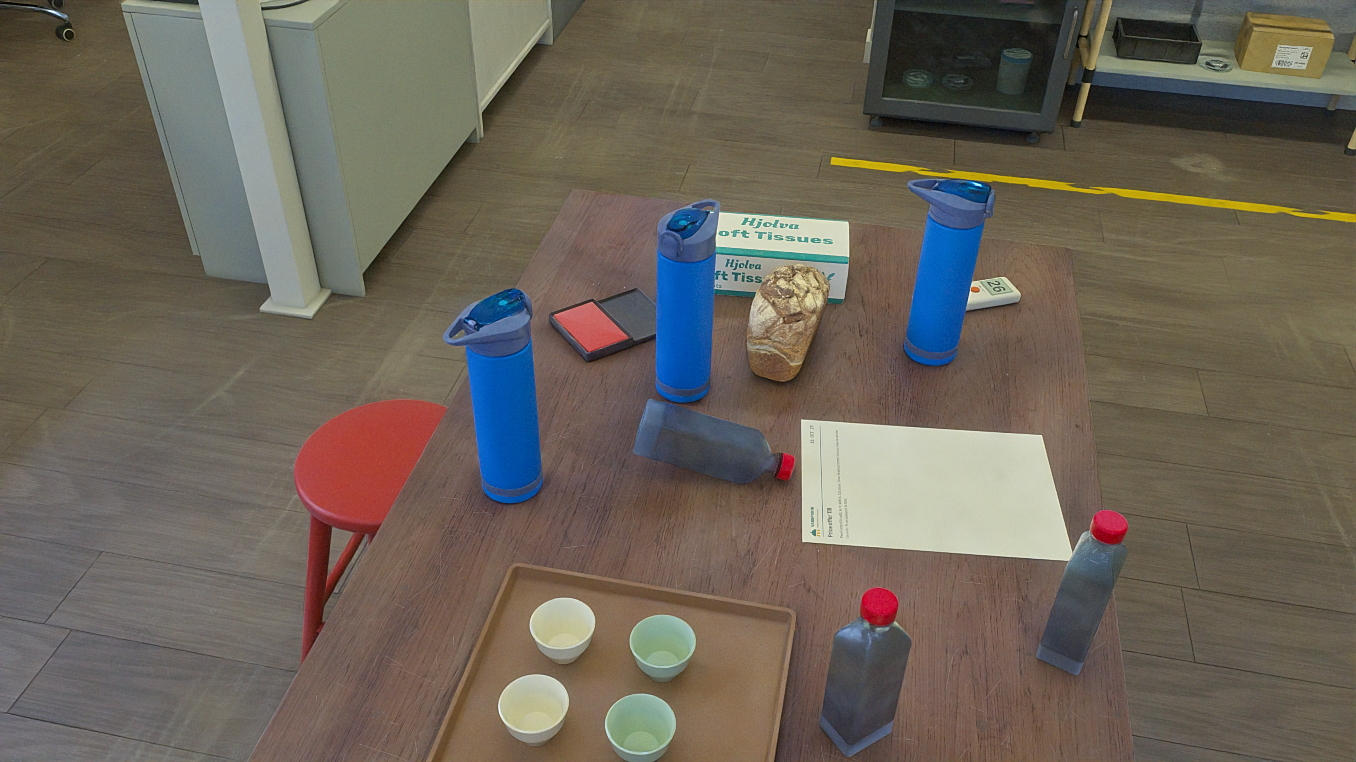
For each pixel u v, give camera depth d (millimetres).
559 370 1493
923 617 1179
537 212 3264
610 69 4053
